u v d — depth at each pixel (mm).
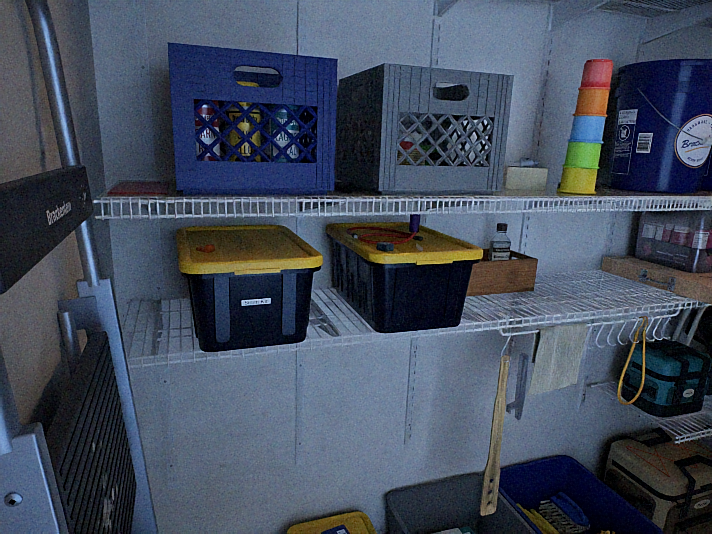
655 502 1828
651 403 1786
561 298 1570
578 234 1822
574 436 2096
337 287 1436
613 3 1517
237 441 1568
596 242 1861
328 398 1640
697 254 1602
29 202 422
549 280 1831
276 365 1546
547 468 2027
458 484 1882
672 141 1422
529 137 1644
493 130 1164
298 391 1581
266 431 1593
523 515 1710
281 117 1030
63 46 860
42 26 635
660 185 1461
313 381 1605
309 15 1318
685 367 1729
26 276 590
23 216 402
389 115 1075
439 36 1439
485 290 1484
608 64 1248
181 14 1218
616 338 2030
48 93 662
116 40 1186
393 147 1092
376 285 1116
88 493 513
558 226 1781
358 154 1231
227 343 1020
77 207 606
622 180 1533
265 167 1018
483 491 1479
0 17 550
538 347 1398
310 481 1701
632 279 1724
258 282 1000
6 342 513
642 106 1449
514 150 1638
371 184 1157
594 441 2148
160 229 1329
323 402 1638
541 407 1986
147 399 1435
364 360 1650
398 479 1830
